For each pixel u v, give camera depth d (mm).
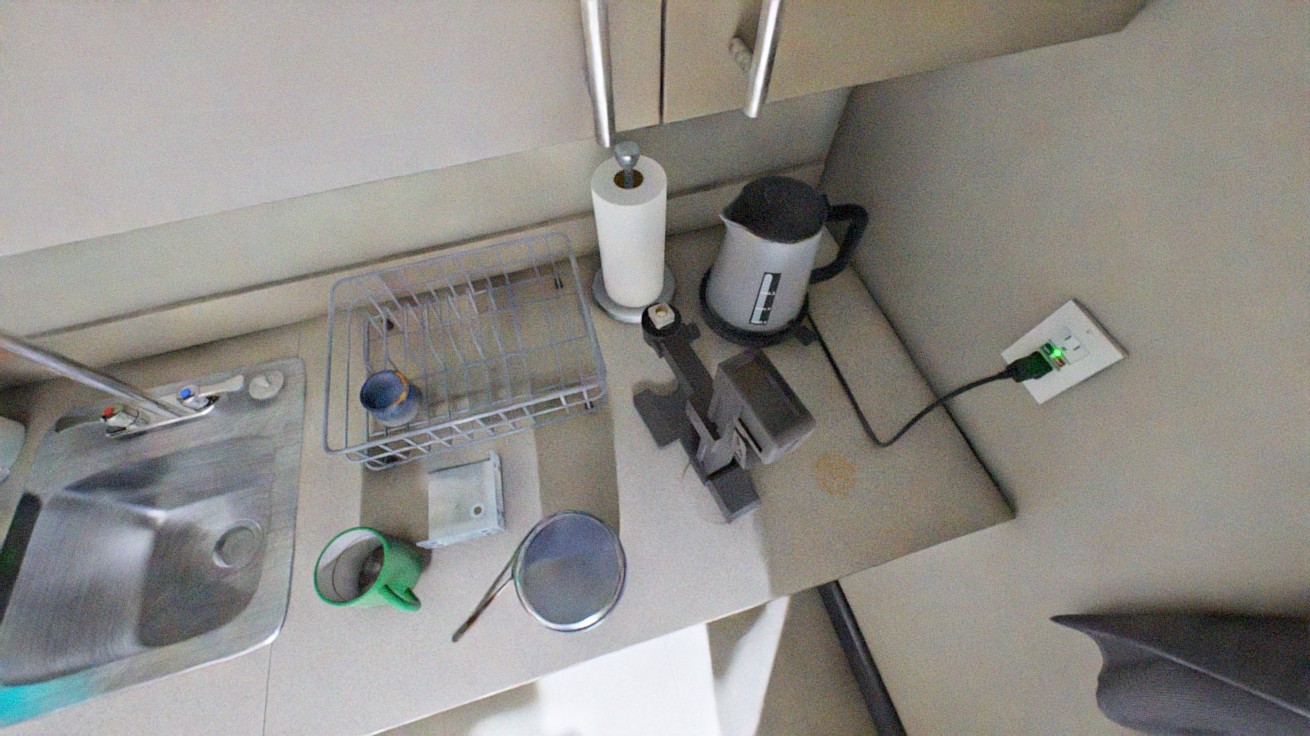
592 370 754
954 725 908
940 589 844
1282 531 383
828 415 707
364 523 645
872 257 797
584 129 315
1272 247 349
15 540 640
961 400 683
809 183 876
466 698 546
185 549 771
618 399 728
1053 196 490
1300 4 310
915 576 910
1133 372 459
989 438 651
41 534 654
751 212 619
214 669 565
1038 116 485
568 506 650
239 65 234
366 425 690
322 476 678
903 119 658
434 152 299
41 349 560
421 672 559
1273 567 394
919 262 696
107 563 717
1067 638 609
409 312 817
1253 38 333
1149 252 423
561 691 1282
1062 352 516
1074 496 551
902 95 649
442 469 680
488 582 606
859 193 788
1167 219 405
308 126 266
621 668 1305
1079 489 543
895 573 978
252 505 804
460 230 764
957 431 691
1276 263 350
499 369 758
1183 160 385
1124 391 471
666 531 631
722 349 768
